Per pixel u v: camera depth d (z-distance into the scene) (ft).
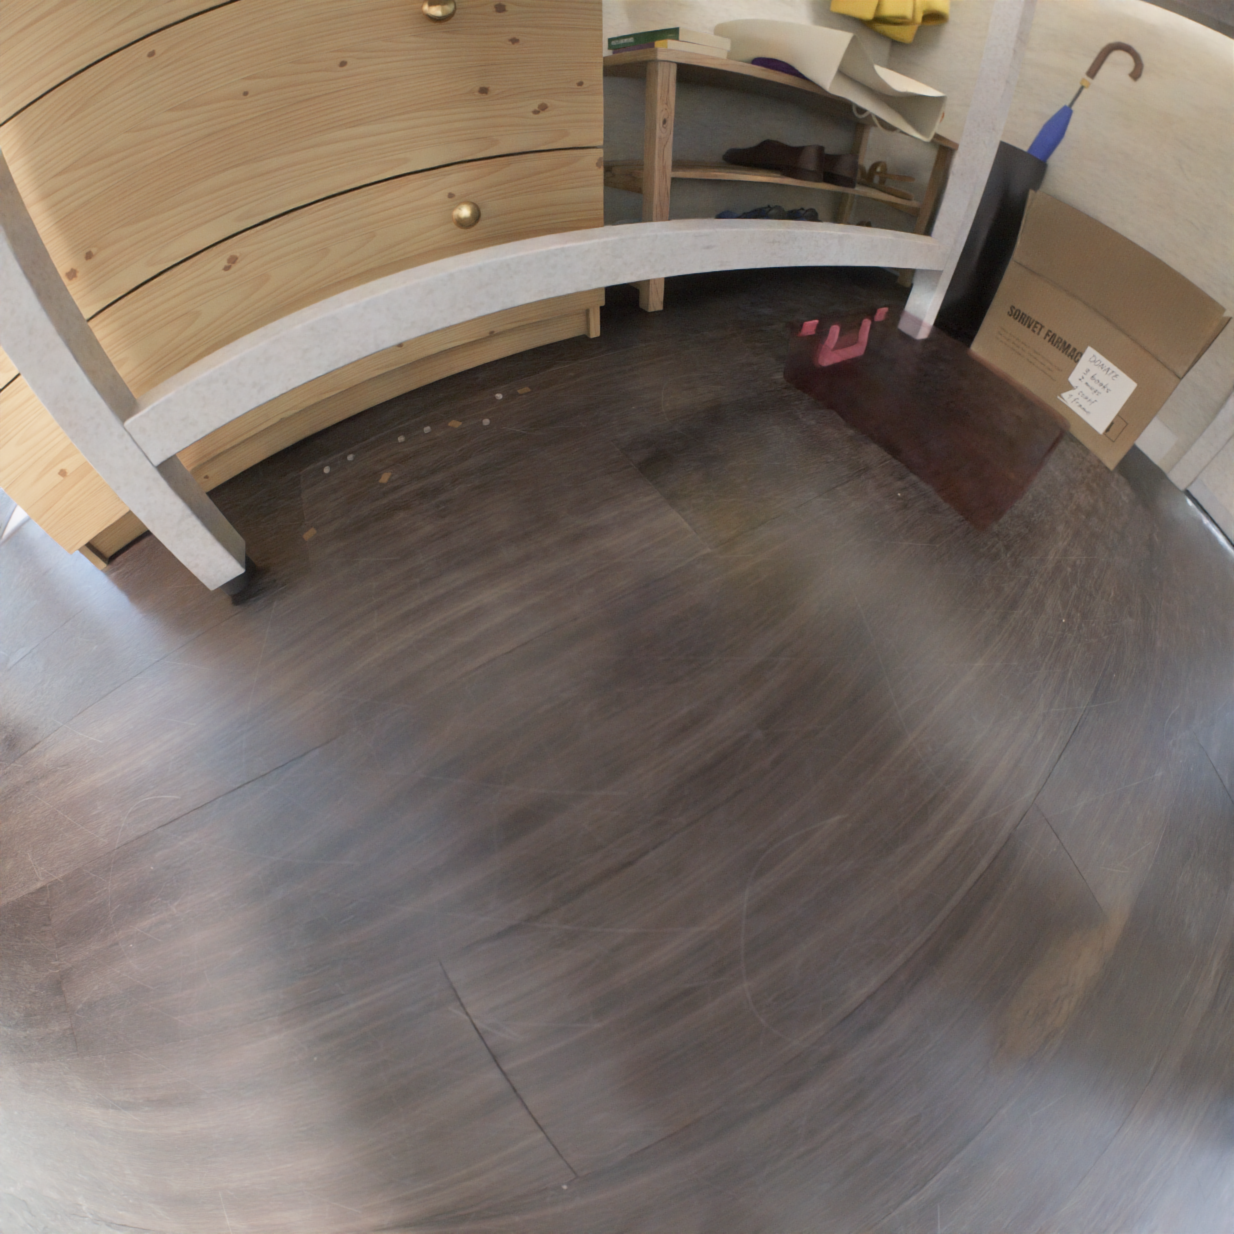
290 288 1.186
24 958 0.467
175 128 0.531
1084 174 1.391
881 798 0.981
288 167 0.858
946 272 1.897
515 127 1.124
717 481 1.564
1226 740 0.883
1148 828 0.796
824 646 1.217
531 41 0.858
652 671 1.183
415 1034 0.683
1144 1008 0.474
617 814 0.988
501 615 1.272
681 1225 0.418
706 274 2.822
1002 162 1.591
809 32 1.083
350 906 0.836
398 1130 0.535
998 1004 0.638
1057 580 1.354
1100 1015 0.523
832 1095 0.589
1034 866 0.823
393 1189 0.434
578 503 1.501
